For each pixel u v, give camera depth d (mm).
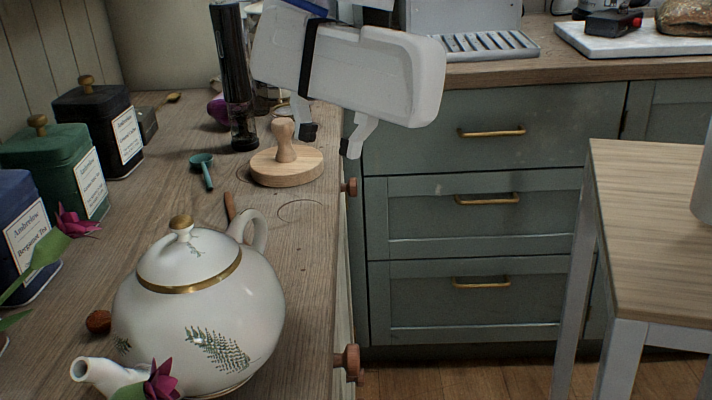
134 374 409
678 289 639
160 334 429
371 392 1646
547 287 1562
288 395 483
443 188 1413
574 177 1395
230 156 925
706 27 1286
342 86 517
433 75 480
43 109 925
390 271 1535
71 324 580
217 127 1043
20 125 860
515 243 1487
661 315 610
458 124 1333
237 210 767
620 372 659
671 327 615
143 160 930
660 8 1353
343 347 1018
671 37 1310
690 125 1336
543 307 1595
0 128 811
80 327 575
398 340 1649
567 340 1185
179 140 997
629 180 867
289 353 526
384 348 1723
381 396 1631
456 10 1443
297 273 633
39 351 547
